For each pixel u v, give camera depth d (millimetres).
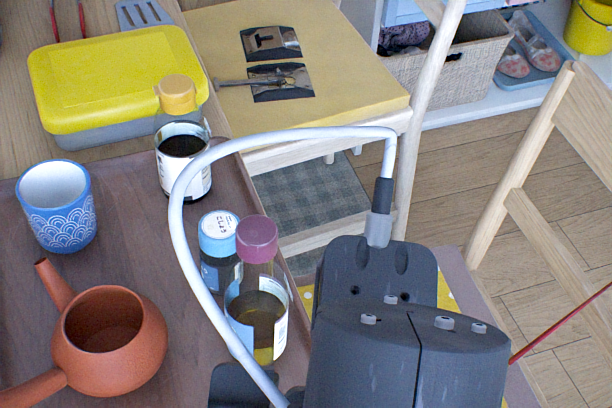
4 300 713
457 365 211
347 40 1350
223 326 251
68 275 738
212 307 250
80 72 858
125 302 690
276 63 1273
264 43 1308
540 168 1893
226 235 668
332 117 1214
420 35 2005
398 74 1759
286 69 1278
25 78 941
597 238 1748
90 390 619
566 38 2126
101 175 826
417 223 1751
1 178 827
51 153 857
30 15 1029
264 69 1272
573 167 1901
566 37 2125
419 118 1304
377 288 298
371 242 303
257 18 1381
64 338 612
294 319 713
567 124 917
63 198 764
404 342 211
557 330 1574
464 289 1083
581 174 1886
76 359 609
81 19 980
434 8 1204
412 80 1794
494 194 1059
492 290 1634
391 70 1742
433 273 303
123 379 617
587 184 1863
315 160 1865
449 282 1090
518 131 1981
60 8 1043
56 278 667
